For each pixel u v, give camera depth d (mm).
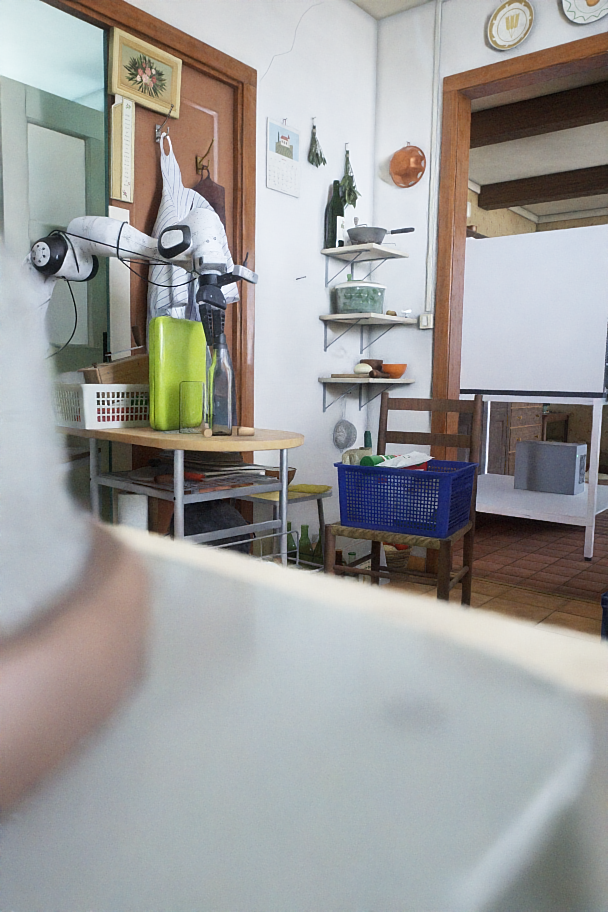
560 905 86
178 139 2466
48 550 126
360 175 3280
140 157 2348
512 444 5964
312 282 3067
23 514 157
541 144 4957
